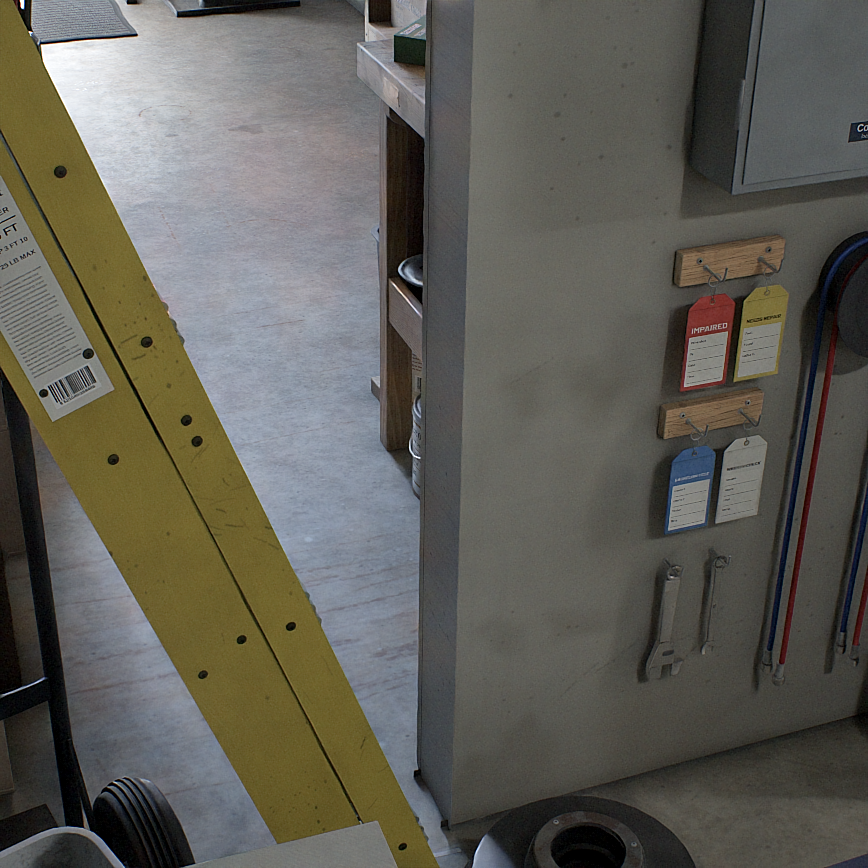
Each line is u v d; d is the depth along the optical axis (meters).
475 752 2.287
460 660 2.187
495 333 1.938
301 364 3.600
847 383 2.199
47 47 5.606
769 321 2.033
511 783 2.348
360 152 4.763
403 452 3.277
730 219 1.985
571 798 2.270
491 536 2.097
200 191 4.478
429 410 2.101
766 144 1.817
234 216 4.328
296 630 1.410
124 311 1.208
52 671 2.004
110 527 1.284
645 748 2.421
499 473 2.049
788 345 2.124
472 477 2.036
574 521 2.138
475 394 1.972
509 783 2.347
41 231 1.153
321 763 1.490
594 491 2.125
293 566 2.923
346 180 4.568
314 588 2.866
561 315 1.961
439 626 2.227
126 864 2.089
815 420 2.211
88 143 4.792
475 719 2.254
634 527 2.184
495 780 2.332
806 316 2.110
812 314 2.113
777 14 1.737
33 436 3.308
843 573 2.391
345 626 2.771
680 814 2.388
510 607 2.172
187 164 4.656
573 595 2.205
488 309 1.917
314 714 1.461
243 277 3.993
